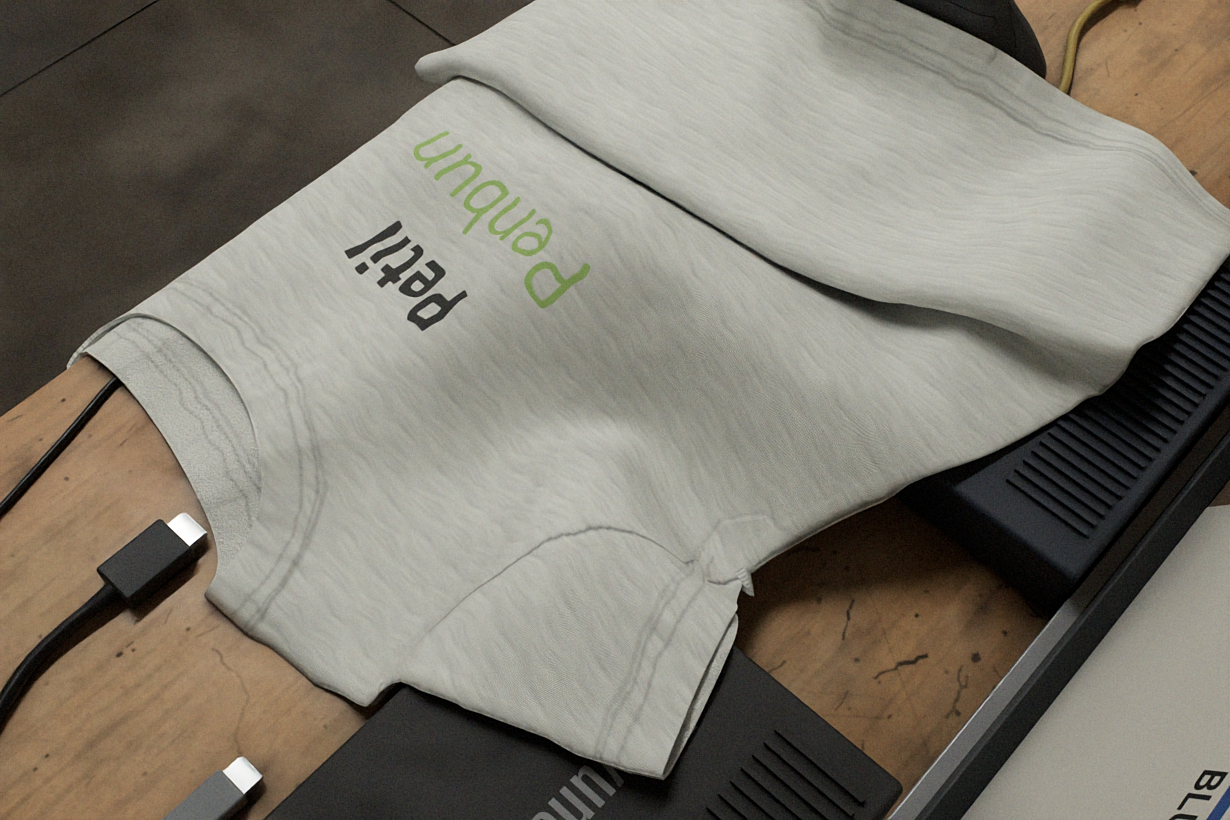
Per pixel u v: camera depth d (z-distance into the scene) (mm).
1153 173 642
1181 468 569
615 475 540
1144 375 574
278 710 525
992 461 550
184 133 1810
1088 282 589
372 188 644
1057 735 495
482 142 638
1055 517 538
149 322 611
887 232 636
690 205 622
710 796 458
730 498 550
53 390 597
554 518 511
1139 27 736
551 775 460
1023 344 574
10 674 530
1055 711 509
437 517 563
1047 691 516
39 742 516
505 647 475
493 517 550
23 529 562
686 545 540
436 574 543
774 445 543
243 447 573
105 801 506
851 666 542
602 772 462
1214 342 584
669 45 709
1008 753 504
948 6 671
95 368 603
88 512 567
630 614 484
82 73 1860
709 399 551
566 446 563
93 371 602
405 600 541
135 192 1756
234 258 627
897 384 556
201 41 1898
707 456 555
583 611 484
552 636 478
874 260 600
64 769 511
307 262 627
